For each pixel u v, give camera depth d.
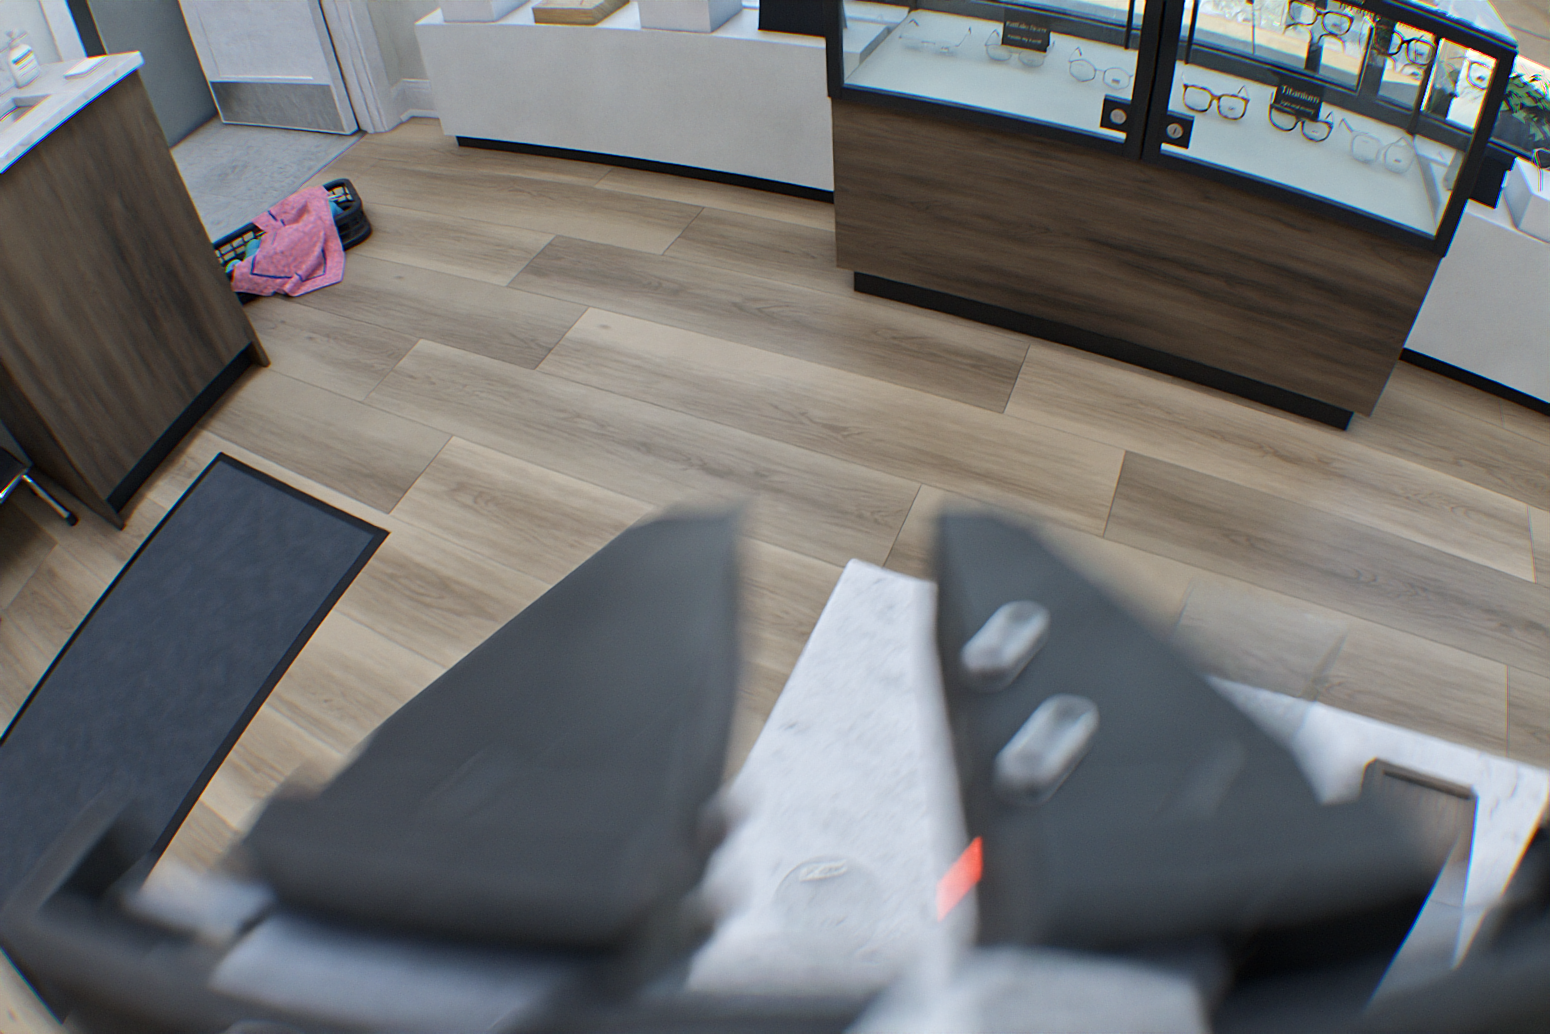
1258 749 0.080
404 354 2.068
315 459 1.866
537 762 0.083
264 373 2.074
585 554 1.665
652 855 0.064
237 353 1.962
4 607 1.633
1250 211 1.492
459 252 2.323
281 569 1.669
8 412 1.649
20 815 1.293
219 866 1.270
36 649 1.556
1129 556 1.591
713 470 1.777
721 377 1.941
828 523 1.680
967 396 1.867
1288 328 1.623
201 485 1.833
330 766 1.399
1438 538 1.554
